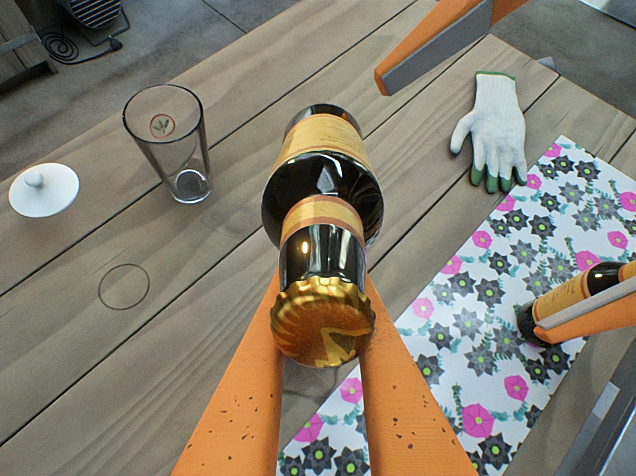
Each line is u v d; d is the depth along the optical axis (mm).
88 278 527
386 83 144
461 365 505
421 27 135
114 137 625
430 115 682
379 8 794
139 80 1664
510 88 693
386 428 113
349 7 790
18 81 1603
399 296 541
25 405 459
